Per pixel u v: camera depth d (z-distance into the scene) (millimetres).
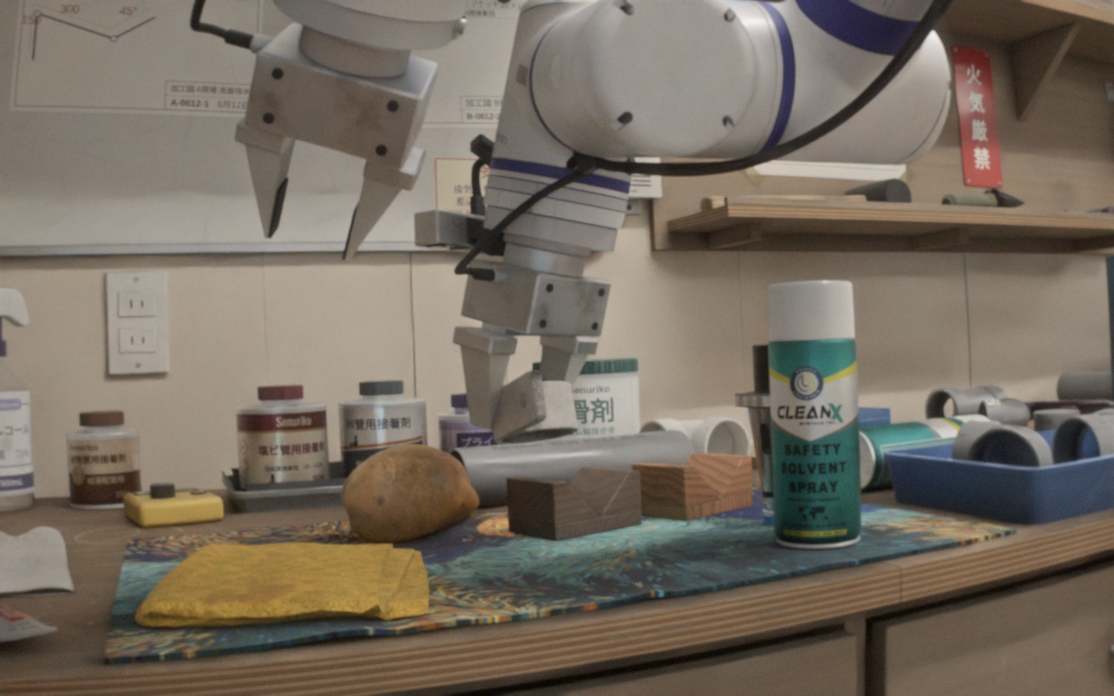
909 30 548
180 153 1142
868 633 667
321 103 497
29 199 1075
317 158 1203
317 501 984
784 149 581
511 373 1291
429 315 1255
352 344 1218
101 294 1111
